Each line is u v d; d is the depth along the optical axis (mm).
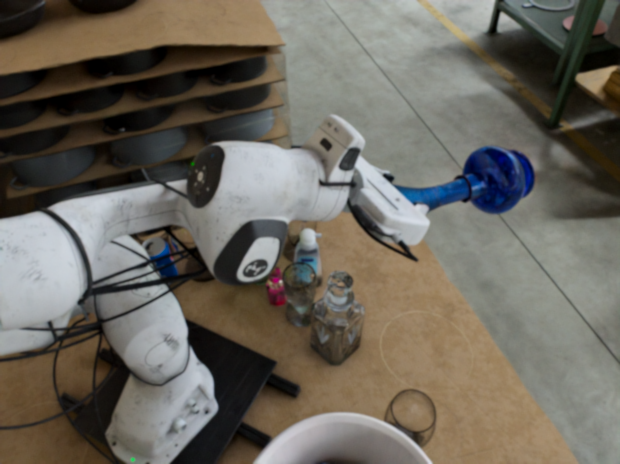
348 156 592
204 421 972
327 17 3720
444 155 2594
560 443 979
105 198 591
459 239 2203
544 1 3257
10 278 463
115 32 1520
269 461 709
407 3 3827
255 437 962
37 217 514
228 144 549
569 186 2401
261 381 1033
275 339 1128
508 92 2960
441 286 1239
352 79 3125
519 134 2687
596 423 1643
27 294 473
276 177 555
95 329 724
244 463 950
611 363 1782
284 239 600
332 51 3373
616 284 2009
